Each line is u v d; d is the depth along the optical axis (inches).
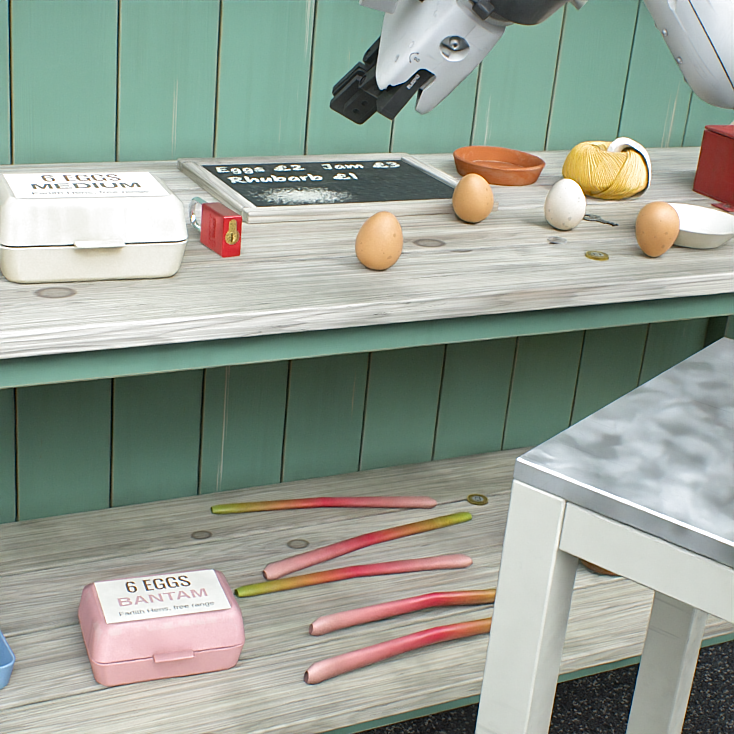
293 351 43.46
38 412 59.84
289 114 59.77
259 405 65.11
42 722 48.07
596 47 65.96
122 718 48.70
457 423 71.34
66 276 41.52
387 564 59.73
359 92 38.95
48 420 60.22
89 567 58.17
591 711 78.79
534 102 65.55
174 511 63.55
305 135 60.75
